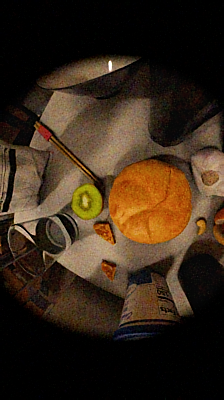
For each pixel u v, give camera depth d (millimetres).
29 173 144
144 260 167
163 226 106
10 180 113
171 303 95
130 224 114
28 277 1011
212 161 90
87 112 161
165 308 86
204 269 114
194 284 108
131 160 155
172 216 103
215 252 139
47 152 178
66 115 169
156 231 109
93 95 115
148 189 107
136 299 107
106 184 167
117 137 156
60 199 188
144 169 108
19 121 461
